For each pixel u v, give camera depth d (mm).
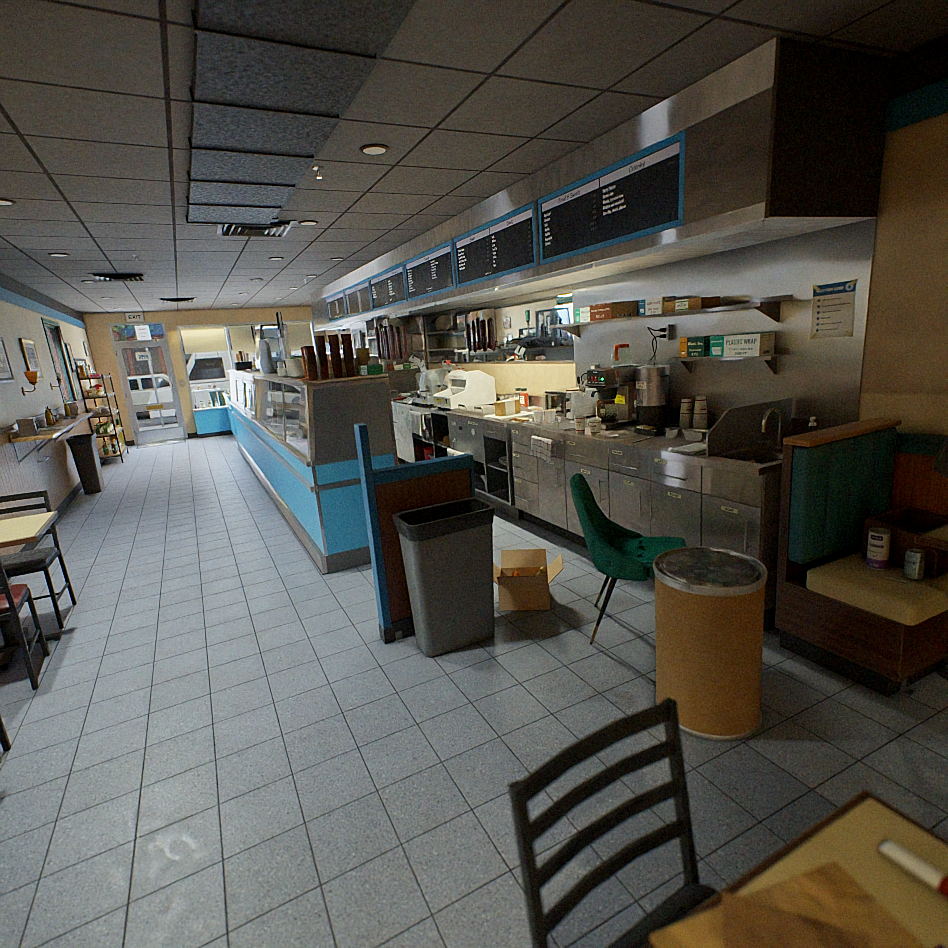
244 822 2057
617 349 4061
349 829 1985
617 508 3782
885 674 2422
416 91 2497
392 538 3097
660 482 3386
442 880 1773
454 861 1832
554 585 3733
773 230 2895
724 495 2988
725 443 3116
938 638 2471
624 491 3689
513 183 4086
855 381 3011
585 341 4903
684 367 3990
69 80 2224
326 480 4115
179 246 5413
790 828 1865
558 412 4844
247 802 2145
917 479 2834
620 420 4216
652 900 1667
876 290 2861
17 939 1736
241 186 3514
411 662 2969
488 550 3014
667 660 2323
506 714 2503
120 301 9619
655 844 1207
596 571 3897
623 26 2123
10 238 4702
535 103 2729
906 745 2180
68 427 6270
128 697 2889
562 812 1081
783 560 2743
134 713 2753
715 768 2123
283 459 5231
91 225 4425
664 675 2361
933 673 2584
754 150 2466
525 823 1015
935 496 2781
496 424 5004
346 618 3513
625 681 2669
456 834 1928
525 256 4136
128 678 3063
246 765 2335
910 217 2692
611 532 3210
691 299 3566
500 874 1777
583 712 2477
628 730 1167
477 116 2823
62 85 2259
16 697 2990
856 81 2573
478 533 2961
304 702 2711
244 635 3413
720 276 3615
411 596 3016
